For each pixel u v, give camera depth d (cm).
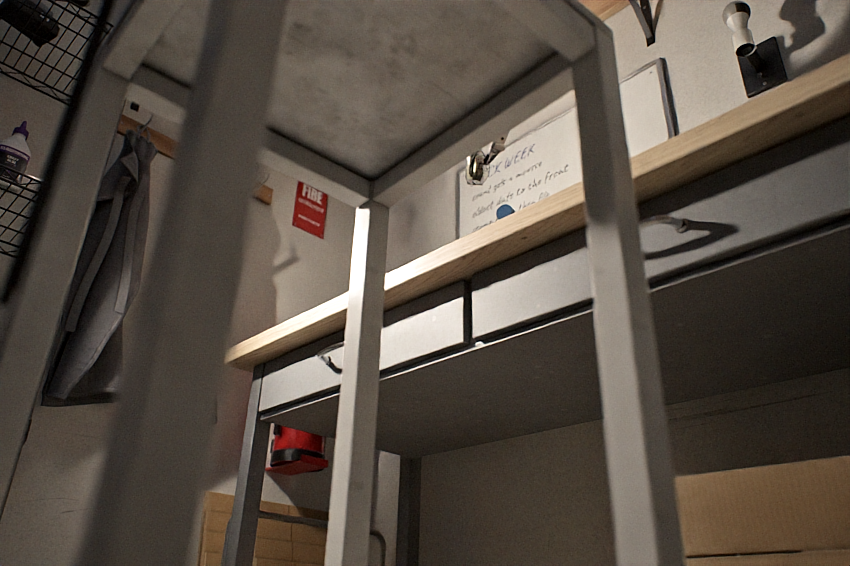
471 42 76.6
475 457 183.1
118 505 26.7
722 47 171.4
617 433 55.0
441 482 188.8
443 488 187.5
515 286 112.2
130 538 26.5
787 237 84.9
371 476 82.6
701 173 93.7
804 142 85.0
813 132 84.6
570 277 104.5
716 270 89.1
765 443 131.9
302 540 193.5
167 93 81.8
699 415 143.1
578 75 73.0
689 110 172.0
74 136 72.6
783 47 159.0
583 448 160.3
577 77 73.0
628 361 56.5
